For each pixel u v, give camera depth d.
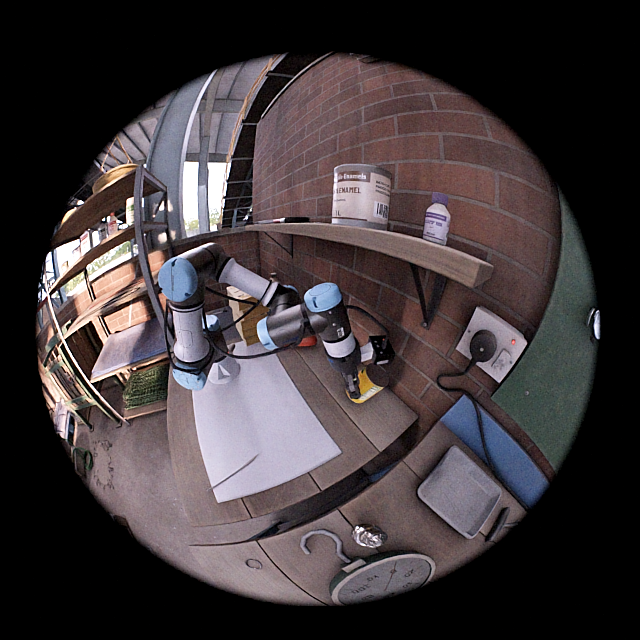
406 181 0.260
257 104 0.805
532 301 0.127
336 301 0.277
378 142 0.244
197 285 0.236
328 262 0.621
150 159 0.475
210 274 0.280
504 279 0.172
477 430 0.242
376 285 0.462
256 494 0.247
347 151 0.334
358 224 0.262
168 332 0.771
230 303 0.676
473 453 0.240
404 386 0.463
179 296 0.218
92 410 0.565
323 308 0.275
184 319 0.260
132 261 0.783
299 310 0.294
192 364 0.312
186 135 0.532
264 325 0.298
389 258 0.394
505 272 0.166
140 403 0.878
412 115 0.119
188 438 0.326
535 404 0.106
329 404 0.474
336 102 0.212
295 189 0.642
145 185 0.412
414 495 0.201
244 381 0.521
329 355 0.359
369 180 0.211
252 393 0.486
